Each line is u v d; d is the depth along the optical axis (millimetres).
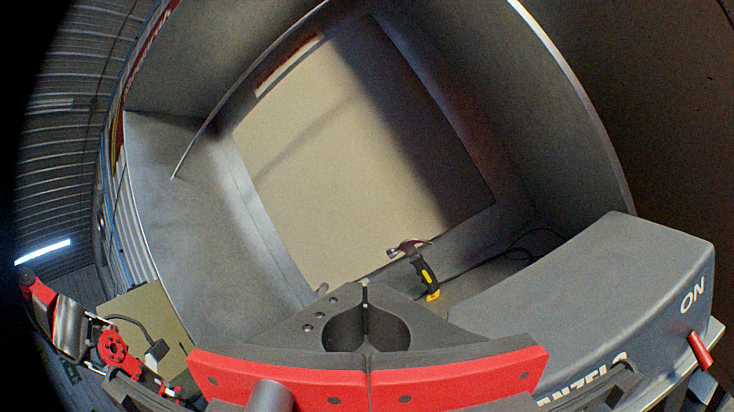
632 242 146
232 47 505
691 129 137
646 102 197
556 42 306
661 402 105
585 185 272
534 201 578
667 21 90
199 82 520
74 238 1204
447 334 73
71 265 1220
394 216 639
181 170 520
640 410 84
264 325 571
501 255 528
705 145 122
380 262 665
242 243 651
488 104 492
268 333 63
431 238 632
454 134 584
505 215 611
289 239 704
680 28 79
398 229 643
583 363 97
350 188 647
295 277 744
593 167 230
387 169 623
